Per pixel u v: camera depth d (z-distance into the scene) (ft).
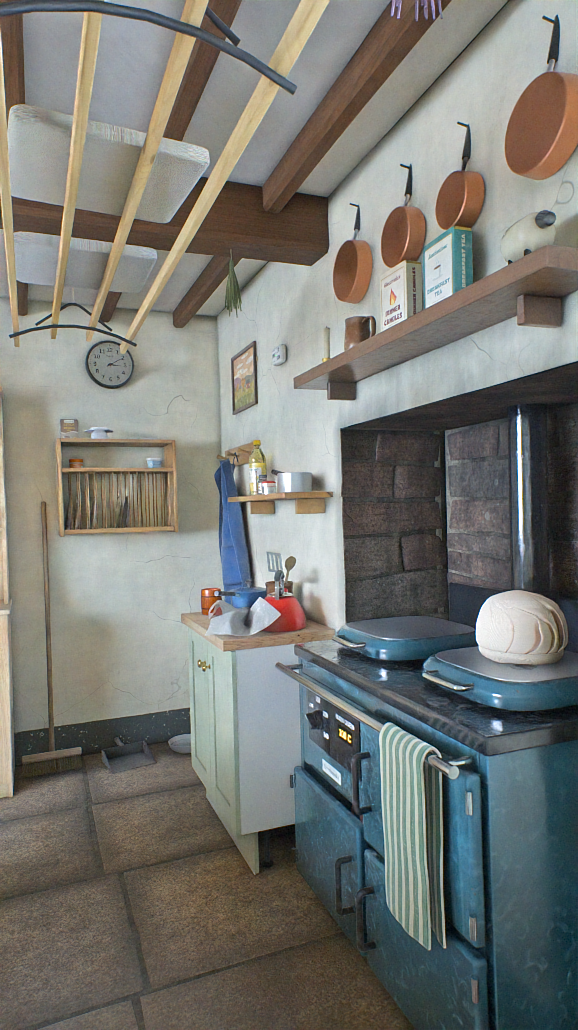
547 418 6.814
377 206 6.930
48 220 6.982
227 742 8.109
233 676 7.746
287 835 8.783
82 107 3.401
